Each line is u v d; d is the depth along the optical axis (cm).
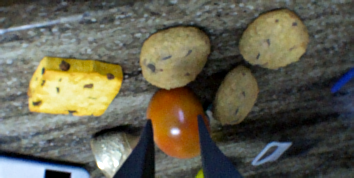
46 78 33.0
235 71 38.9
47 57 33.1
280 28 33.8
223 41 37.1
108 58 35.5
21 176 45.1
